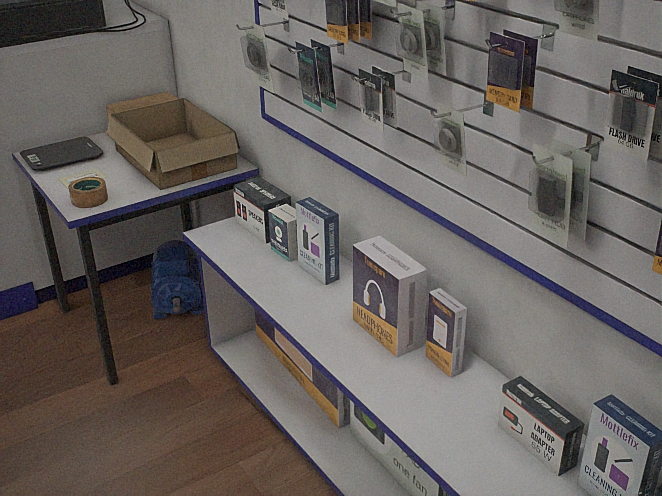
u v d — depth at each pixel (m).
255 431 2.256
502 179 1.490
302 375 2.257
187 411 2.332
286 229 2.049
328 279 1.991
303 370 2.239
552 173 1.243
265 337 2.439
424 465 1.474
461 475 1.442
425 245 1.788
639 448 1.259
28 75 2.460
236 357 2.408
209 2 2.345
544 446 1.445
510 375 1.669
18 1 2.439
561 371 1.532
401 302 1.669
